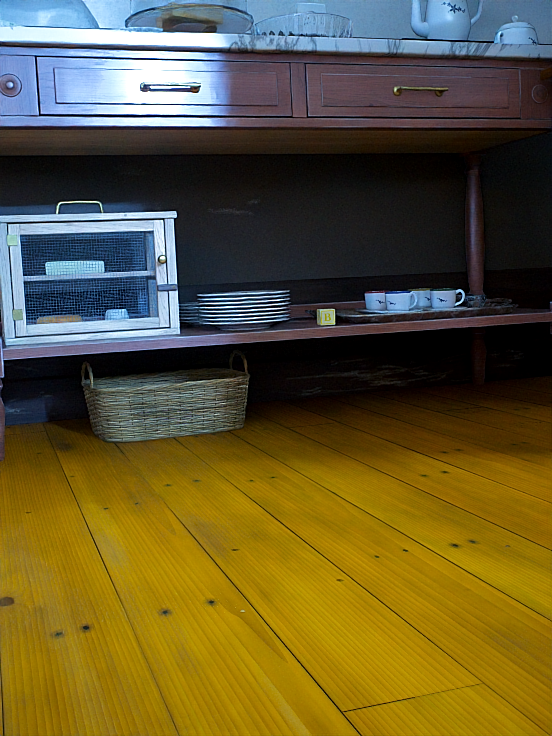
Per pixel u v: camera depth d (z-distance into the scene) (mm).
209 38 1799
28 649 853
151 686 764
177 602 958
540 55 2028
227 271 2383
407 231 2531
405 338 2540
